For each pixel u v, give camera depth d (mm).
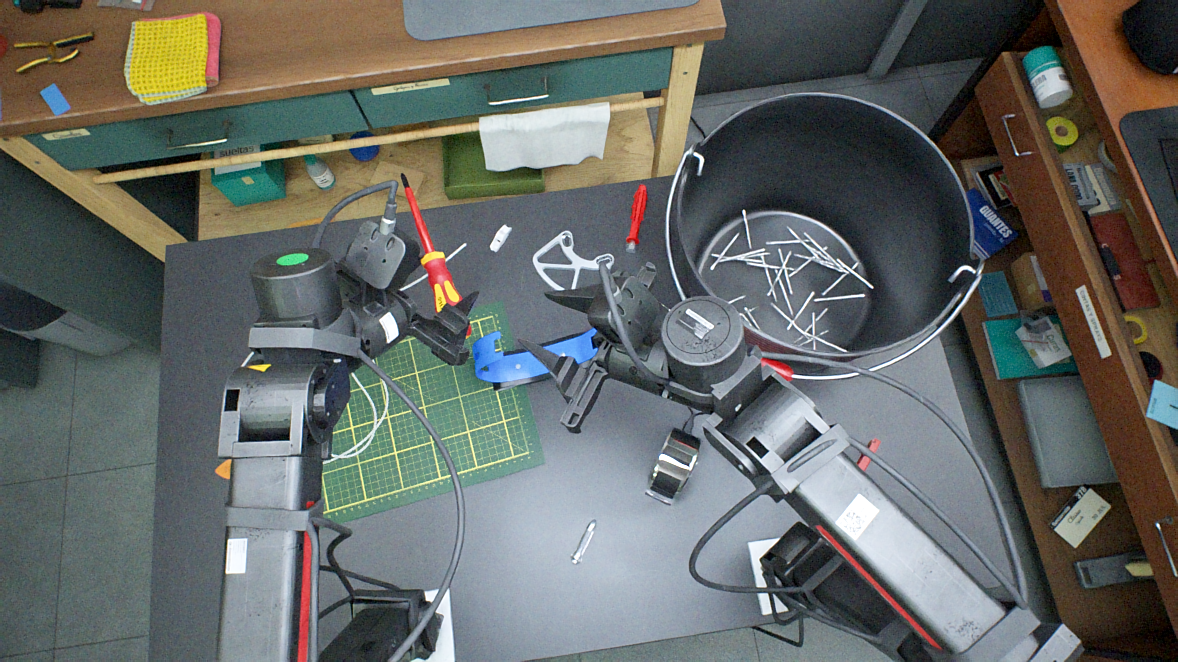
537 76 1204
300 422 507
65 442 1816
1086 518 1562
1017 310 1733
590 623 901
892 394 985
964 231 828
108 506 1765
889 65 2057
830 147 940
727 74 2031
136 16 1137
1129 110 1189
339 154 1834
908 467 954
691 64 1233
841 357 786
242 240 1076
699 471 958
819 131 921
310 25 1125
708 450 966
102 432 1823
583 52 1119
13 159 1350
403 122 1267
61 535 1745
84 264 1512
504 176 1801
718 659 1633
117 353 1888
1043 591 1665
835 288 1030
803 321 1016
